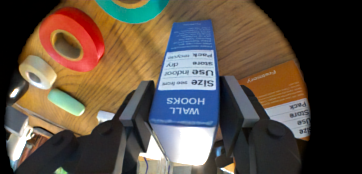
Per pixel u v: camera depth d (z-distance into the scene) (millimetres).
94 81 192
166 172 287
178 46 82
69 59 138
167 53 81
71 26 103
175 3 93
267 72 119
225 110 59
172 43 86
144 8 86
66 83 208
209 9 91
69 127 409
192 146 74
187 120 56
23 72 168
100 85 198
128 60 150
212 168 302
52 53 133
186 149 80
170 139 71
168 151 90
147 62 147
